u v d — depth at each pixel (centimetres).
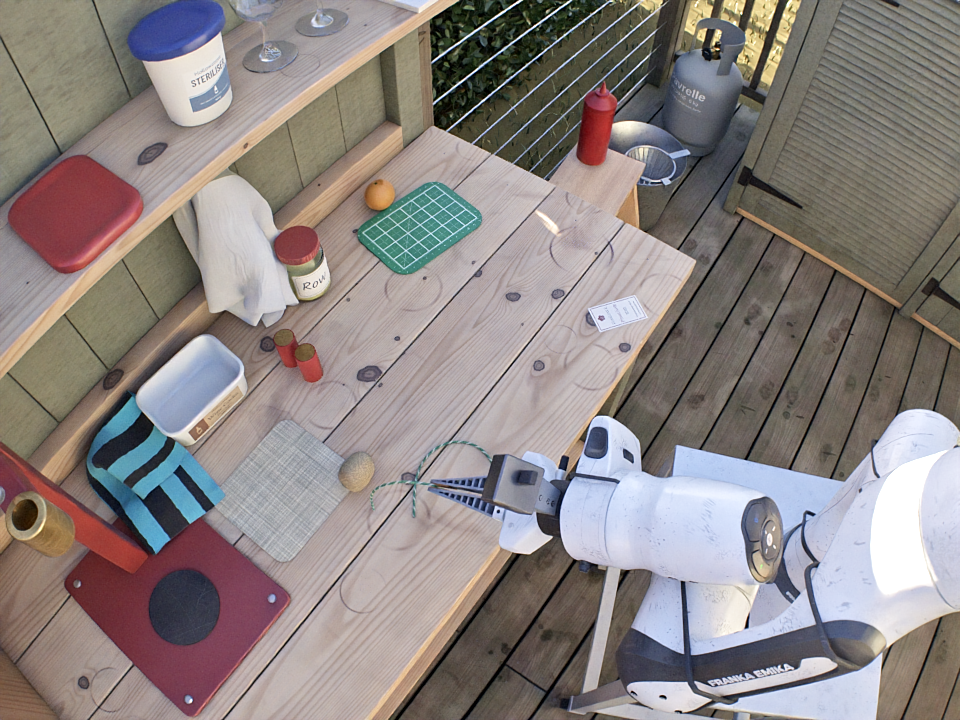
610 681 152.8
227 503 84.1
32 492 46.5
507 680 152.7
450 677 152.7
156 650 73.5
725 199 231.9
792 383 195.0
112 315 83.4
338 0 77.5
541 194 112.3
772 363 198.3
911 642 155.4
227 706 71.6
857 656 39.5
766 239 223.3
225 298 87.6
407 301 100.7
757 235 224.0
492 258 105.1
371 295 101.1
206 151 63.1
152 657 73.1
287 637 76.3
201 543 80.7
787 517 97.9
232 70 70.0
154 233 82.8
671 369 196.3
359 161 108.5
